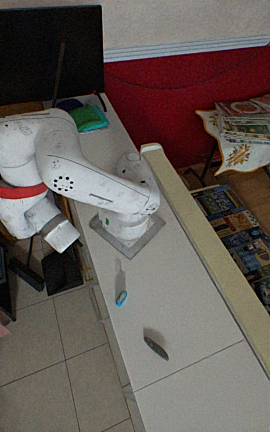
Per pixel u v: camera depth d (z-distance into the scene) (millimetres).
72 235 641
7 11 839
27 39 918
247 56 1455
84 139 1049
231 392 574
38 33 916
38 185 536
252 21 1300
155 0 1069
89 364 1263
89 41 996
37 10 865
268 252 1184
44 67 1010
